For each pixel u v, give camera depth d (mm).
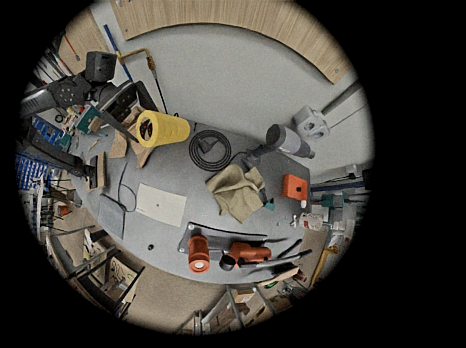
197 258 128
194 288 477
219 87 251
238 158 340
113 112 129
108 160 340
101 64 71
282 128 158
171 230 246
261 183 263
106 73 94
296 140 145
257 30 58
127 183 305
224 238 224
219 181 292
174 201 285
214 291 428
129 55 163
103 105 103
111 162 337
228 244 213
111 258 458
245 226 243
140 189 297
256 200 246
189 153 343
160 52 171
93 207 246
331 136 118
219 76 214
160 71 242
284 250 161
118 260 494
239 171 262
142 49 146
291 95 147
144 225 247
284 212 241
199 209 276
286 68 99
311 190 500
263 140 391
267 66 125
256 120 308
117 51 137
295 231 189
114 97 115
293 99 152
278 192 279
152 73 232
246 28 63
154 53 174
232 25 68
